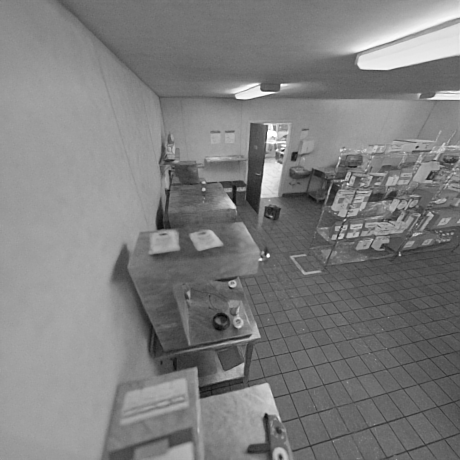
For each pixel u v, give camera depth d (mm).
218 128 4245
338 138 4898
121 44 1001
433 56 927
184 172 3713
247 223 4223
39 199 439
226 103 4004
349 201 2321
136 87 1704
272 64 1402
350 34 883
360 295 2531
